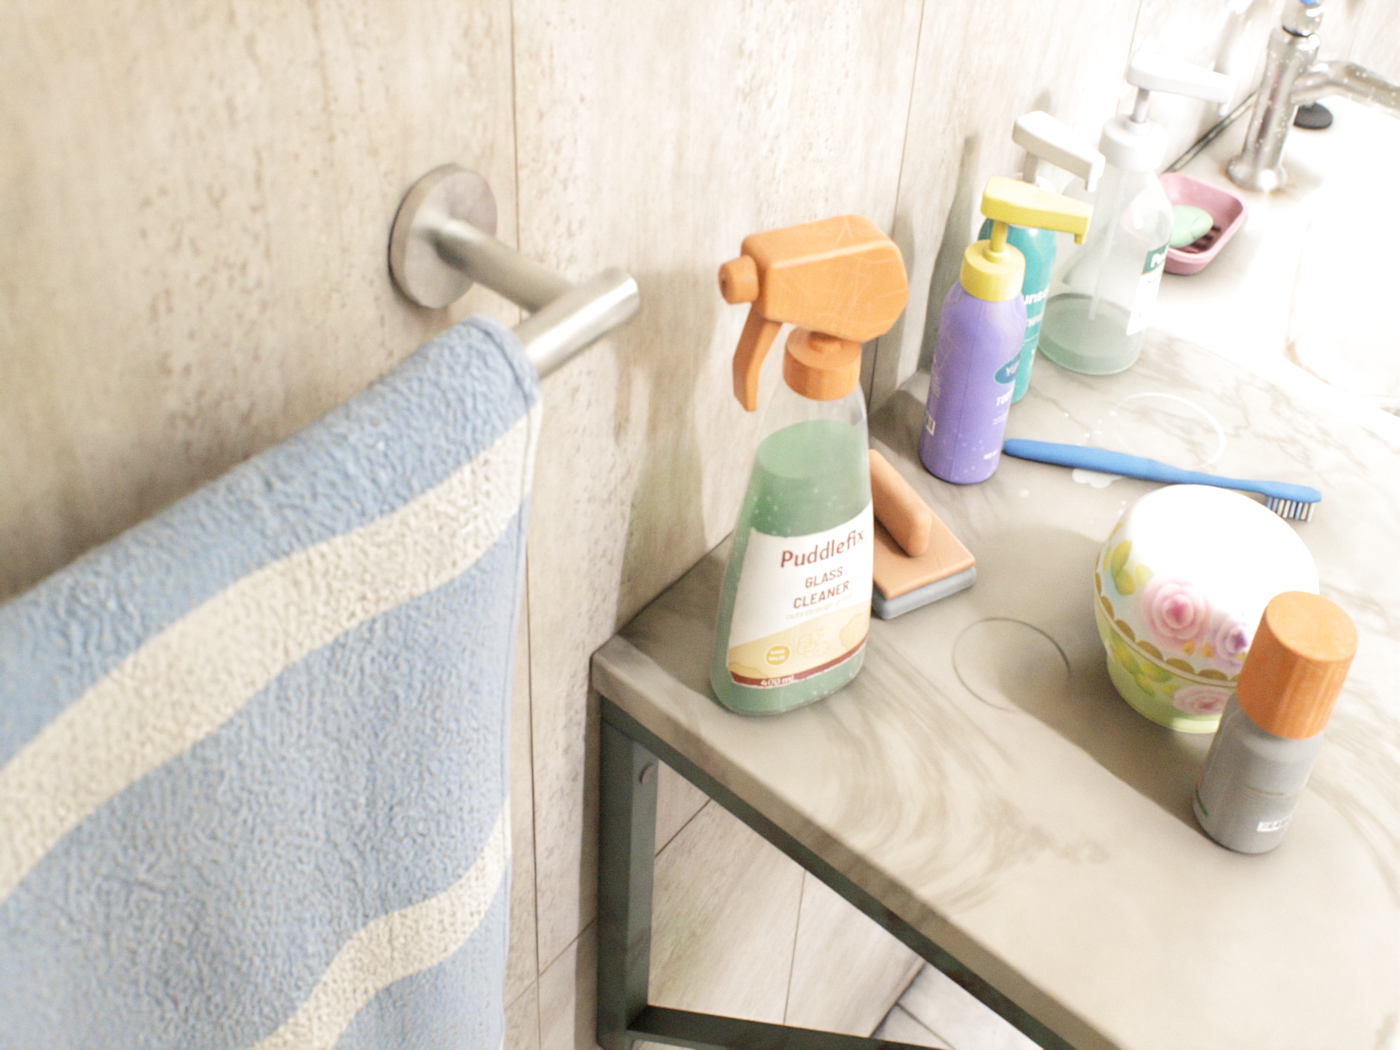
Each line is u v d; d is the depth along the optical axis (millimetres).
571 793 819
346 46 485
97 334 452
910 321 929
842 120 761
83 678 381
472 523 480
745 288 603
